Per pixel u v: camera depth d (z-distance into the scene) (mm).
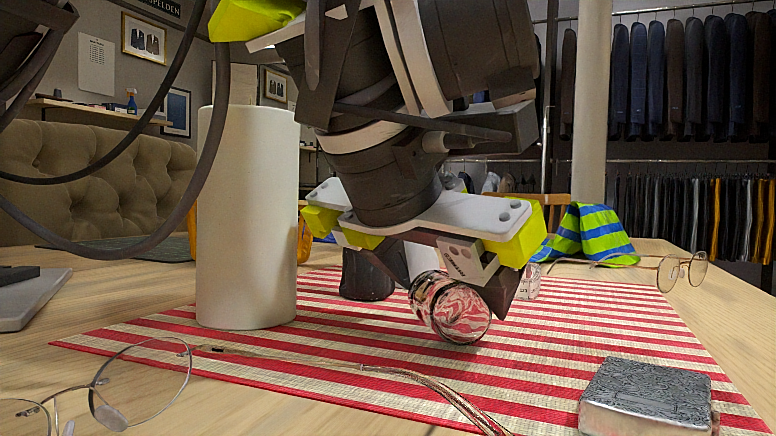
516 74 221
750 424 213
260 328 336
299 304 413
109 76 3849
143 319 354
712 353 314
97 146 1058
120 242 811
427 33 217
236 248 329
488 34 211
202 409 216
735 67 2917
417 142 247
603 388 208
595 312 413
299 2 256
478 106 304
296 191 359
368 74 233
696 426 177
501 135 223
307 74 221
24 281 435
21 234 866
